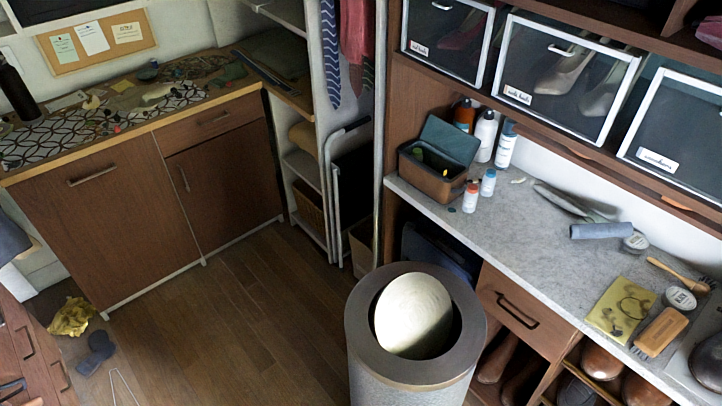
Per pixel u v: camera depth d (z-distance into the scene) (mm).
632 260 1256
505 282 1283
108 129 1673
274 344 2023
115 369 1946
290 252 2408
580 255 1271
